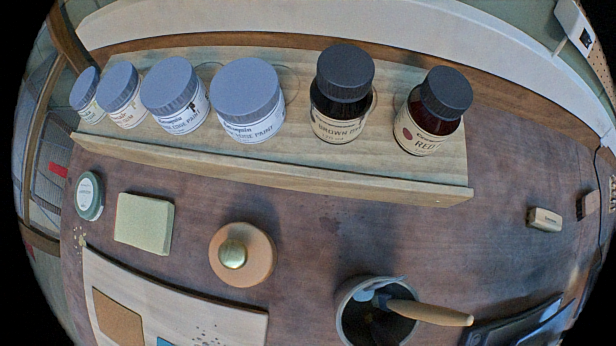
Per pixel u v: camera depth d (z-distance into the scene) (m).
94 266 0.239
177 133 0.261
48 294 0.704
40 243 0.190
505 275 0.264
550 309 0.203
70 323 0.706
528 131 0.339
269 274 0.253
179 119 0.240
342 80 0.184
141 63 0.309
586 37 0.093
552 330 0.134
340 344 0.243
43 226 0.625
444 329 0.245
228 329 0.232
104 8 0.226
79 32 0.230
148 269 0.263
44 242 0.210
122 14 0.227
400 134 0.250
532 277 0.258
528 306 0.240
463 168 0.262
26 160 0.169
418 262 0.276
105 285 0.232
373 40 0.268
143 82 0.223
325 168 0.260
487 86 0.307
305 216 0.293
